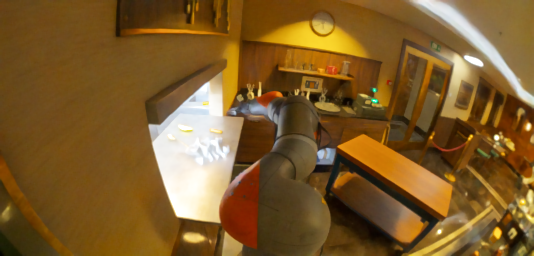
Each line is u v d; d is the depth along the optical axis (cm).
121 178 33.4
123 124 34.8
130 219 34.4
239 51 237.5
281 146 48.1
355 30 227.5
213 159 107.2
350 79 232.3
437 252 115.7
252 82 253.9
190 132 132.4
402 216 152.9
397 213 157.7
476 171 250.3
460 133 252.6
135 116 39.9
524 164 171.7
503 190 167.2
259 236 28.7
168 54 54.0
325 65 246.6
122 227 30.3
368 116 227.7
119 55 29.9
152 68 45.6
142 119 43.4
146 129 45.9
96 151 25.3
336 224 173.5
